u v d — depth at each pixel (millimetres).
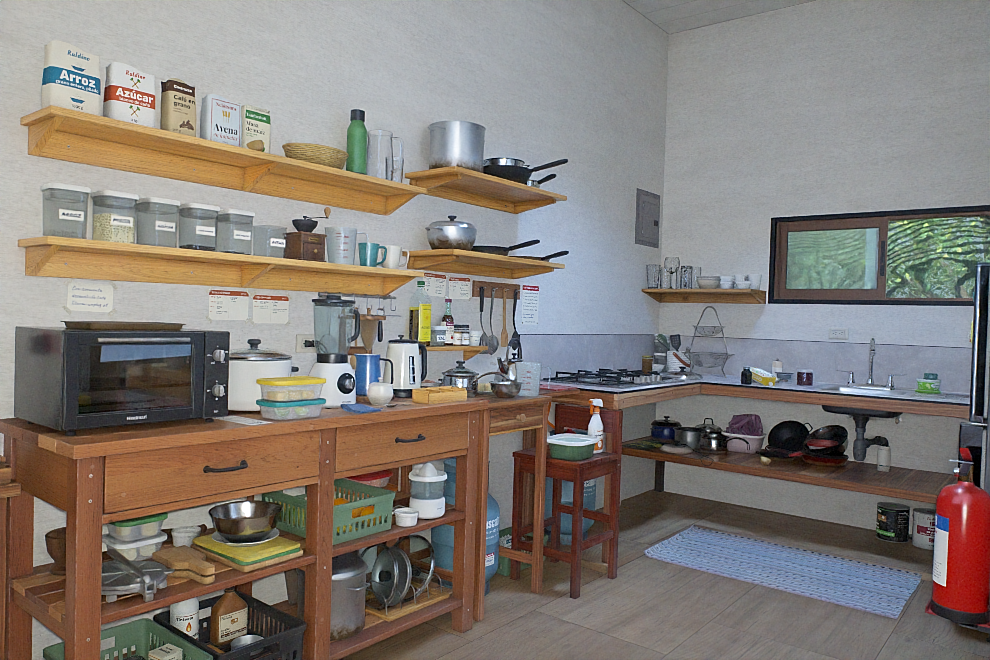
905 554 3825
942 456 4063
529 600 3158
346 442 2320
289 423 2116
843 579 3505
